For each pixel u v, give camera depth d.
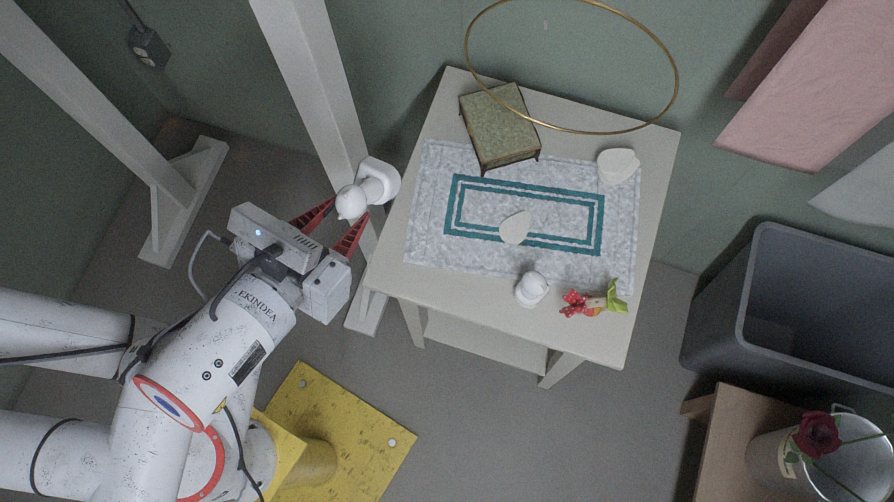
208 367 0.572
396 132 1.636
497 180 1.146
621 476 1.691
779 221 1.428
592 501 1.671
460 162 1.157
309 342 1.802
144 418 0.629
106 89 1.721
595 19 1.026
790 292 1.618
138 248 1.889
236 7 1.333
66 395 1.755
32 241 1.627
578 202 1.133
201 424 0.571
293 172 1.967
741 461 1.437
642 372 1.776
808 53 0.751
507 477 1.690
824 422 1.027
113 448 0.623
